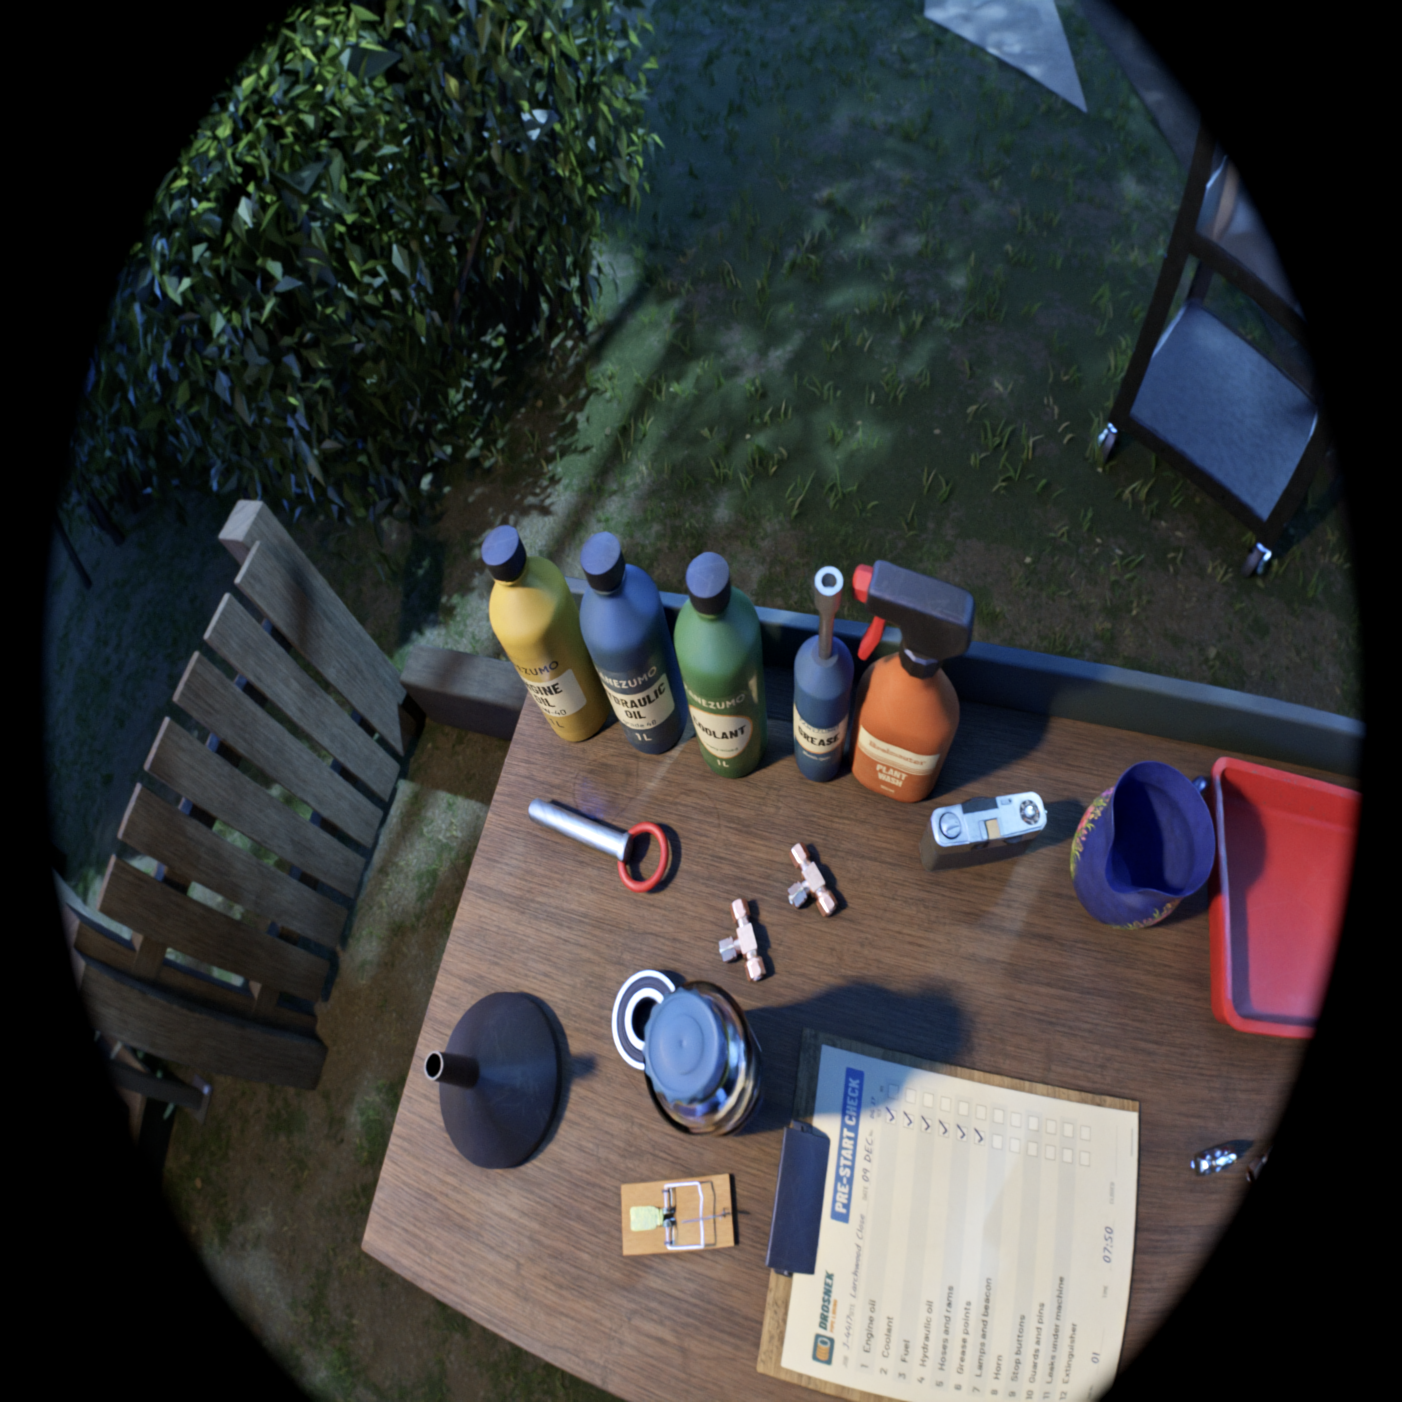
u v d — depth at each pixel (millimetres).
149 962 1018
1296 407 1570
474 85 1540
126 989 914
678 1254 491
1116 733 612
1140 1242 431
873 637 481
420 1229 523
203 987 1149
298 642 1320
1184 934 523
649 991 566
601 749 699
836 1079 524
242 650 1177
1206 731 569
